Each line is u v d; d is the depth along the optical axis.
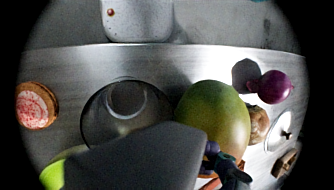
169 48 0.208
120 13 0.681
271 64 0.296
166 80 0.223
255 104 0.299
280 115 0.374
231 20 1.167
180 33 1.061
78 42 0.856
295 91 0.376
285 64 0.316
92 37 0.876
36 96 0.156
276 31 1.398
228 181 0.071
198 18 1.067
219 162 0.100
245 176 0.075
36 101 0.157
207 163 0.111
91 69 0.182
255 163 0.418
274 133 0.385
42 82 0.165
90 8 0.815
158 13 0.741
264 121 0.264
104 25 0.675
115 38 0.714
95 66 0.183
